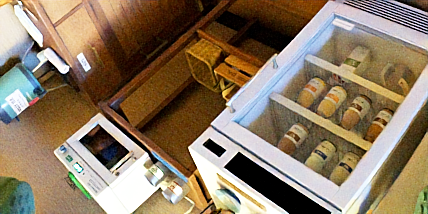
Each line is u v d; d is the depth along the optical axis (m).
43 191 1.963
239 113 1.328
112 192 1.591
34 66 2.471
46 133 2.232
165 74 2.272
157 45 2.374
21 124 2.337
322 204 1.023
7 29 2.309
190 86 2.114
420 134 1.261
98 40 2.102
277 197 1.083
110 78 2.216
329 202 1.026
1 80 2.194
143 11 2.252
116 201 1.620
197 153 1.274
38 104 2.412
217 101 2.034
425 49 1.239
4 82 2.178
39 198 1.940
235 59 1.860
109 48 2.155
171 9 2.361
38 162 2.104
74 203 1.865
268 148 1.199
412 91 1.150
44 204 1.907
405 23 1.364
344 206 0.992
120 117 1.770
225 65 1.855
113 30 2.178
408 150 1.222
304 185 1.081
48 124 2.275
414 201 0.351
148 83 2.265
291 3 1.984
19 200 0.120
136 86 1.905
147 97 2.197
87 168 1.664
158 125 2.045
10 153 2.204
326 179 1.070
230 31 2.344
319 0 1.824
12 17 2.306
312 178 1.083
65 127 2.222
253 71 1.777
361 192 1.048
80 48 2.056
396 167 1.195
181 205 1.700
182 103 2.095
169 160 1.544
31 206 0.128
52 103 2.383
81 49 2.061
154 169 1.591
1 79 2.201
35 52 2.449
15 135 2.290
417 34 1.285
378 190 1.150
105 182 1.619
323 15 1.495
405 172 0.382
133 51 2.297
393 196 0.366
